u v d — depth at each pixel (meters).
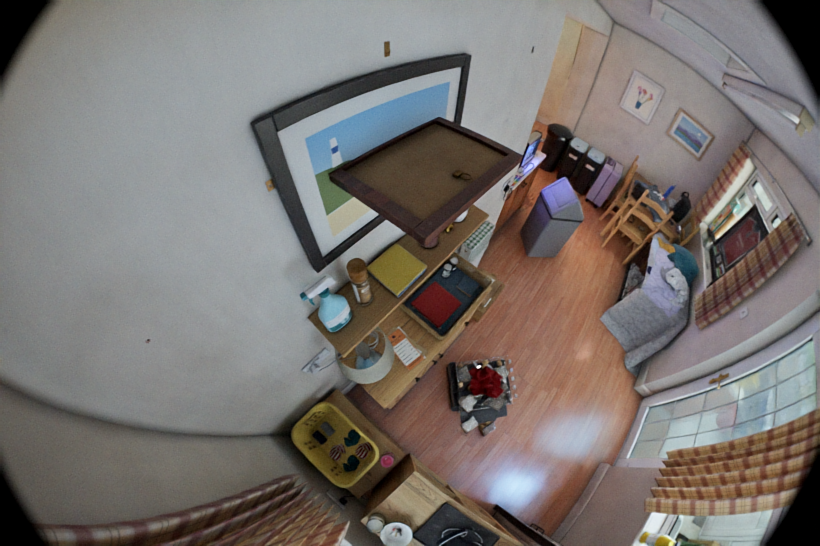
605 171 2.633
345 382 1.747
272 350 0.808
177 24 0.145
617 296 2.380
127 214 0.251
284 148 0.419
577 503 1.341
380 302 0.897
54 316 0.166
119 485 0.215
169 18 0.129
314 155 0.482
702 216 1.801
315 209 0.584
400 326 1.385
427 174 0.559
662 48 1.251
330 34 0.325
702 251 1.662
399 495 0.984
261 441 1.104
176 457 0.487
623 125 2.368
